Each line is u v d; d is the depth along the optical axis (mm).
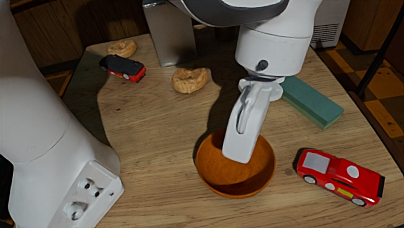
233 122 247
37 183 281
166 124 461
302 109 426
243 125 234
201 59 600
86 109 528
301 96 429
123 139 450
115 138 455
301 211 315
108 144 446
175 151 414
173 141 430
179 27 524
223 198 344
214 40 656
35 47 1872
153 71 593
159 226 328
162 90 536
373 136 376
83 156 317
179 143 425
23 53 208
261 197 337
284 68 249
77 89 588
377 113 1292
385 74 1505
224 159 377
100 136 464
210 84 527
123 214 347
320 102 413
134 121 479
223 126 438
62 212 302
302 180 345
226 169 367
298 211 315
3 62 173
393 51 632
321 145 381
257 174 346
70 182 303
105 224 339
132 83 570
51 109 264
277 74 253
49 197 286
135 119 483
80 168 311
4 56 170
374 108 1320
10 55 180
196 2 178
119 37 1918
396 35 610
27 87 222
